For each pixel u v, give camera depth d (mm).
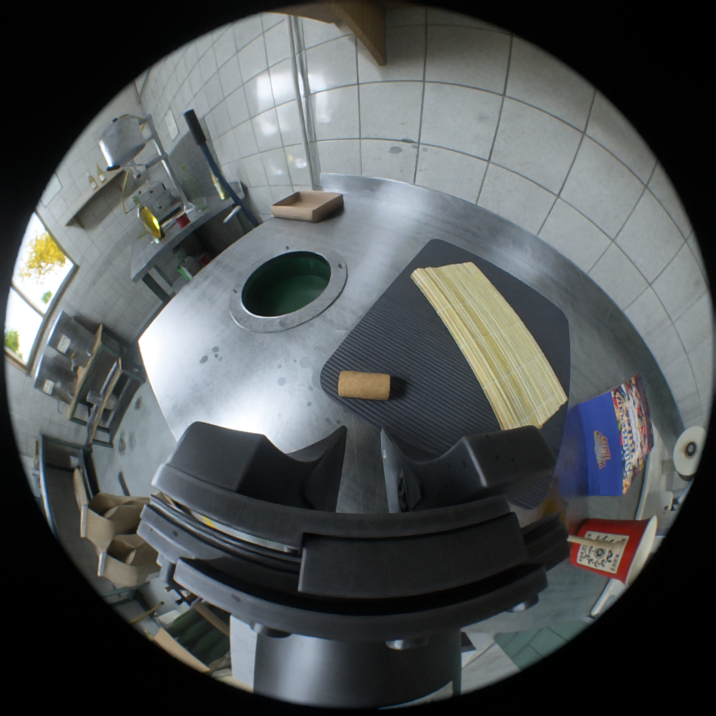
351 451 163
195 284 287
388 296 236
